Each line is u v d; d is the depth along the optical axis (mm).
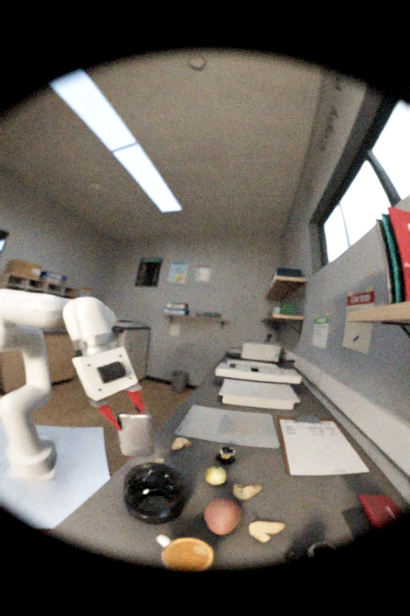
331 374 668
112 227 2686
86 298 275
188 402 669
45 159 923
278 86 379
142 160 1197
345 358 596
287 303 1953
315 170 850
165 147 1052
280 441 405
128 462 272
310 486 206
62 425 1076
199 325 2727
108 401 1780
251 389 762
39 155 842
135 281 3055
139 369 2556
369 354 449
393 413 257
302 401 710
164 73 317
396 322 206
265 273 2612
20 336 283
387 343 373
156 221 2500
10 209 1153
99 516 107
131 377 300
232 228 2576
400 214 182
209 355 2644
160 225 2625
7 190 1005
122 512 130
